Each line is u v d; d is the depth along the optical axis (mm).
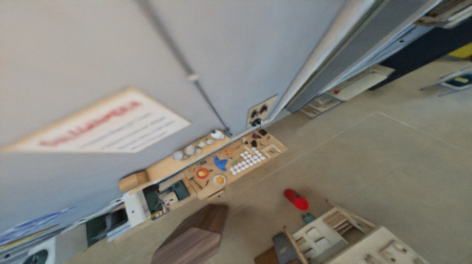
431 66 2495
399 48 1683
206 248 1262
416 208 1584
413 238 1470
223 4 211
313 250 1420
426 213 1547
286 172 2058
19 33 137
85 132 302
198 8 198
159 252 1318
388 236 1045
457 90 1997
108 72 215
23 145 252
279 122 2521
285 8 278
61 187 491
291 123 2462
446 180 1657
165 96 334
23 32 138
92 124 291
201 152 815
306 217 1695
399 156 1879
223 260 1684
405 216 1568
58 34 152
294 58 507
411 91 2325
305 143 2227
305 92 1875
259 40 324
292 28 346
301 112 2538
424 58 1667
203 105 477
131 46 199
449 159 1755
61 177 429
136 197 940
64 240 1127
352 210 1686
